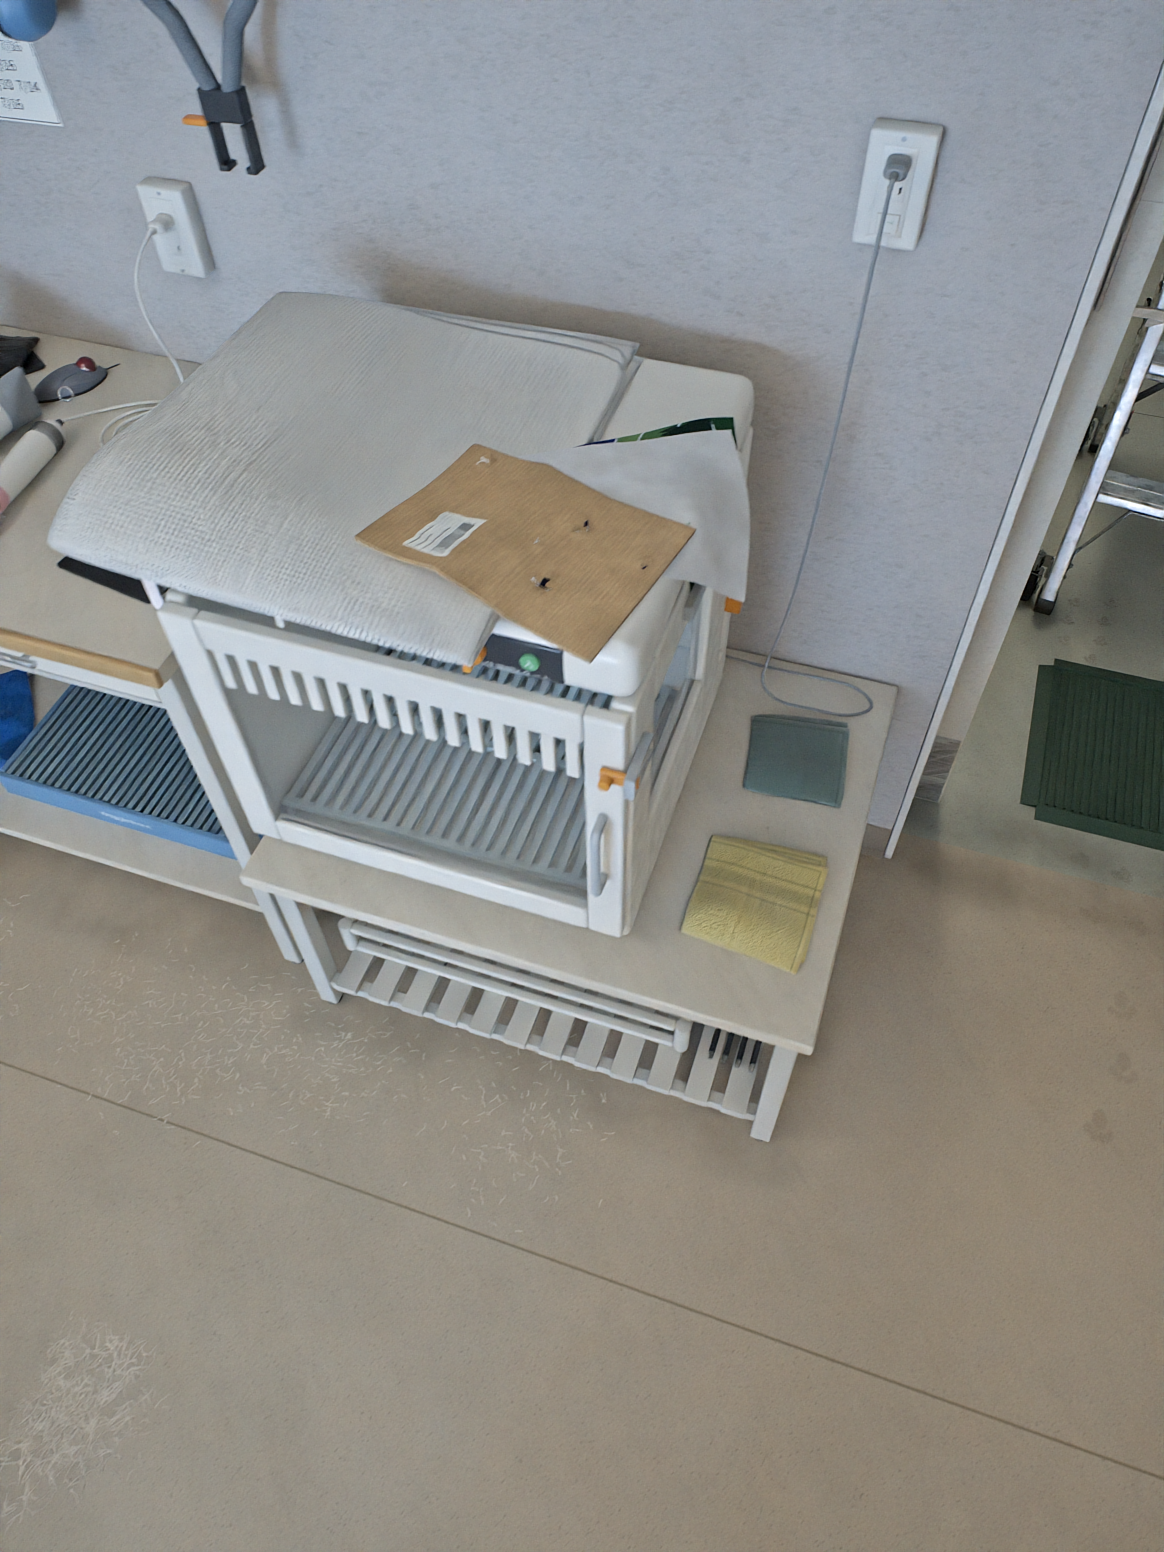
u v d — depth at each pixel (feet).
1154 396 9.775
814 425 4.828
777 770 5.430
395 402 4.241
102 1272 5.559
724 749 5.589
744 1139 5.897
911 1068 6.115
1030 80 3.612
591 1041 5.895
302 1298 5.468
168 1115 6.038
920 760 6.171
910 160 3.800
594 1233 5.625
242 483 3.792
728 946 4.877
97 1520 4.932
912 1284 5.452
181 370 5.663
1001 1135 5.884
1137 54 3.469
